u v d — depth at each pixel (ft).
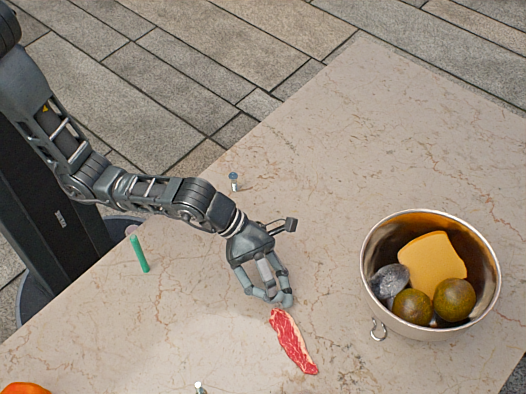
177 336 3.601
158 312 3.701
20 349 3.599
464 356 3.446
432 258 3.575
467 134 4.438
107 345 3.588
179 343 3.574
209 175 4.323
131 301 3.754
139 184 3.624
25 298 5.780
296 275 3.808
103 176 3.715
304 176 4.277
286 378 3.419
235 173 4.110
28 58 3.256
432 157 4.324
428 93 4.707
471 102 4.628
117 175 3.705
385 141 4.435
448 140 4.412
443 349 3.476
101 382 3.456
